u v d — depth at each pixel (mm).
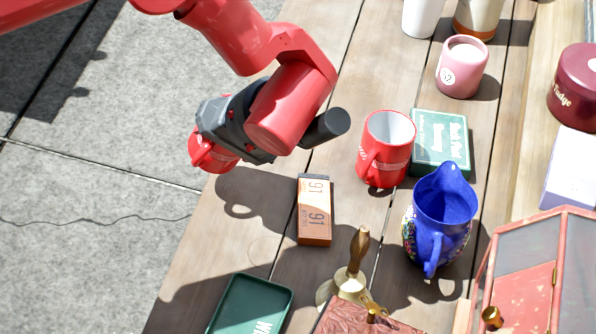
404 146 1634
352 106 1819
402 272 1578
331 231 1616
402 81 1882
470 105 1862
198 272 1529
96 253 2474
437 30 2000
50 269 2423
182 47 3027
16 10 1071
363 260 1585
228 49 1210
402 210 1666
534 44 1844
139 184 2642
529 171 1618
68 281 2407
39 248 2462
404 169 1683
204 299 1497
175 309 1479
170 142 2756
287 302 1506
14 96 2802
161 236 2535
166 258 2492
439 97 1865
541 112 1718
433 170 1707
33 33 2989
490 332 1206
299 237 1579
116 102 2834
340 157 1729
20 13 1076
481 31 1965
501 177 1746
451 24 2019
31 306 2345
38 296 2367
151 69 2943
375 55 1923
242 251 1567
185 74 2947
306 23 1961
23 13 1078
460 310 1519
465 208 1575
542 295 1195
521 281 1234
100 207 2573
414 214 1526
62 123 2754
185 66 2970
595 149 1612
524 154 1643
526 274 1237
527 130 1683
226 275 1532
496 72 1936
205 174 2695
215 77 2955
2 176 2600
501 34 2019
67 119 2765
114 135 2747
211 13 1169
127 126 2776
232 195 1641
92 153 2694
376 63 1907
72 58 2934
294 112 1263
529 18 2068
